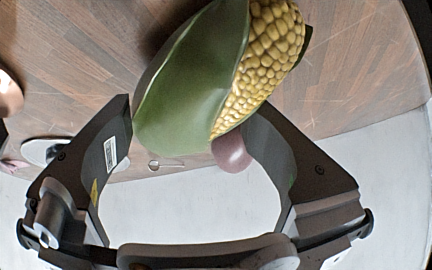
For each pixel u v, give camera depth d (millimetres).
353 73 197
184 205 580
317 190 77
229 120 108
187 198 580
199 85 93
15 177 479
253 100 98
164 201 605
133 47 134
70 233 56
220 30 79
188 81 96
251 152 130
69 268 50
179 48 99
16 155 275
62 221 52
